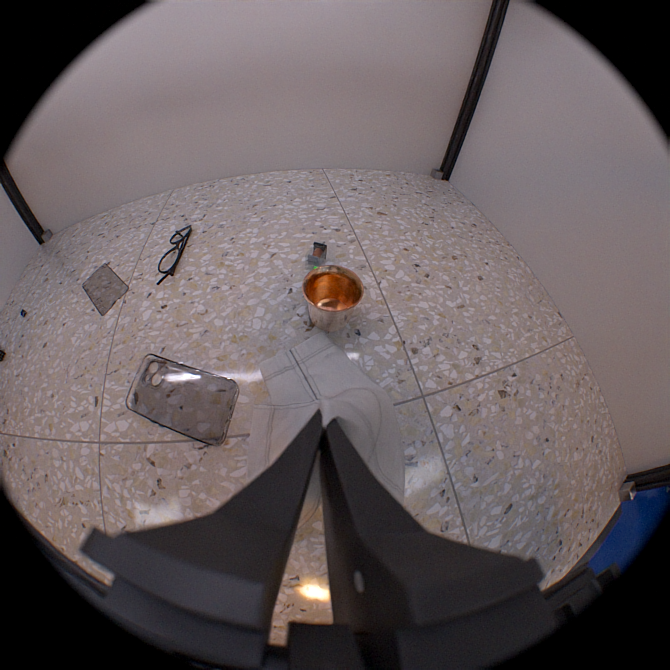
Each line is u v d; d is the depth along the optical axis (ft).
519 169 1.291
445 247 1.415
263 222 1.356
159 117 1.046
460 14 0.689
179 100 1.009
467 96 1.351
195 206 1.434
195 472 0.635
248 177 1.707
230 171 1.667
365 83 1.268
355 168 1.951
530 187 1.259
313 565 0.521
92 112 0.710
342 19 0.787
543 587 0.392
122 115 0.877
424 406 0.859
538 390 0.931
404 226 1.480
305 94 1.279
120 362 0.787
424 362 0.961
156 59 0.665
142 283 1.026
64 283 0.960
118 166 1.186
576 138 0.753
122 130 0.972
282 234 1.304
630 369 0.744
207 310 0.983
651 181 0.413
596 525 0.509
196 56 0.779
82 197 1.191
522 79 0.861
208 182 1.650
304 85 1.213
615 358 0.853
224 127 1.330
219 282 1.074
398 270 1.237
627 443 0.693
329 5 0.678
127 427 0.657
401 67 1.160
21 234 0.873
